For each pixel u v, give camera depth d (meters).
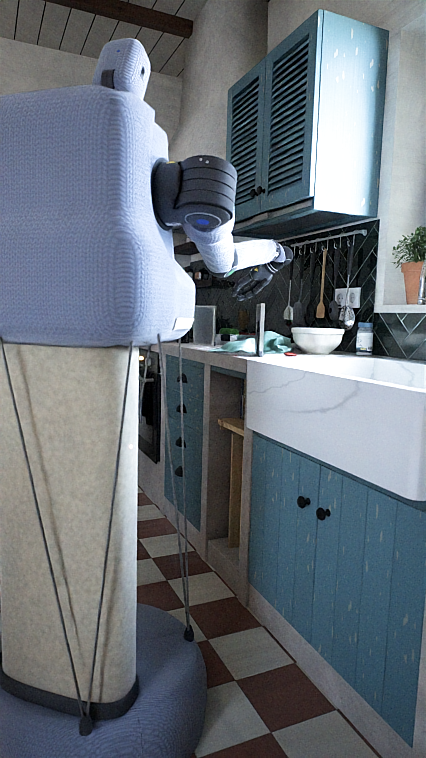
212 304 3.466
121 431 0.989
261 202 2.204
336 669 1.374
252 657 1.583
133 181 0.933
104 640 1.077
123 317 0.925
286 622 1.615
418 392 1.033
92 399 1.015
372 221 2.035
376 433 1.146
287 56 2.020
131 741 1.090
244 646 1.635
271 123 2.119
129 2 2.756
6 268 0.963
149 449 2.808
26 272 0.950
